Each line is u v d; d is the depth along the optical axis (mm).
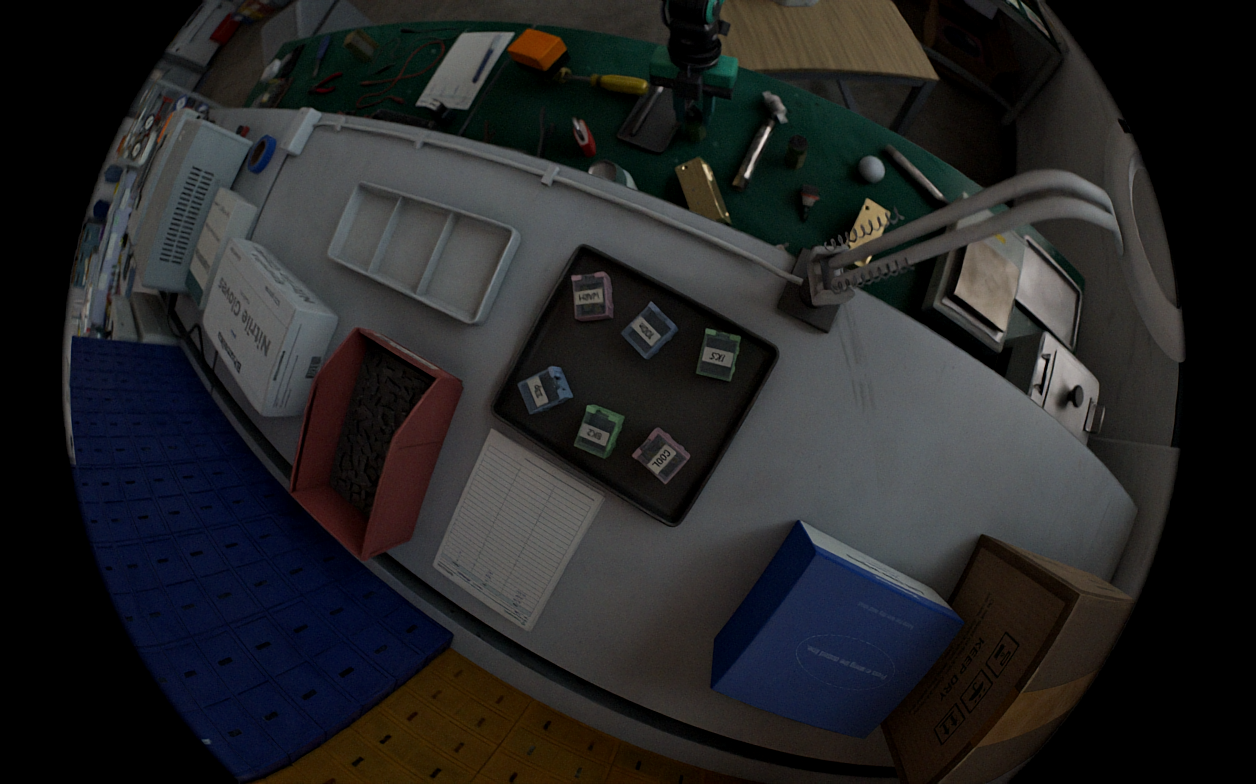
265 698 173
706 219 349
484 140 721
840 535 321
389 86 835
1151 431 283
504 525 371
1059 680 116
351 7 1333
